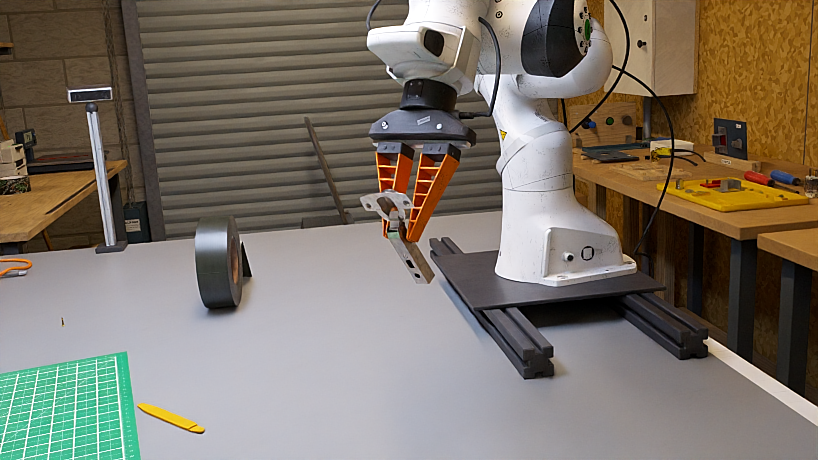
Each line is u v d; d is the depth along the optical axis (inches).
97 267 64.43
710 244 113.94
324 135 162.34
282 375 40.62
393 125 32.39
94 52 153.79
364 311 49.79
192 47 154.90
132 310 52.71
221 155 159.89
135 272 62.22
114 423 36.08
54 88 154.04
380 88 162.11
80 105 155.47
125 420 36.31
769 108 97.40
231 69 156.64
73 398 39.05
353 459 31.87
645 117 126.42
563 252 47.42
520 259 47.93
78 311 53.18
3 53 130.62
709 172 90.00
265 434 34.41
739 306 67.89
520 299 44.68
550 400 36.06
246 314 50.54
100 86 67.39
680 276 123.61
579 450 31.55
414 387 38.27
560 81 43.85
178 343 46.07
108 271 62.99
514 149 46.94
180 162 158.97
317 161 163.25
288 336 46.17
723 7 105.25
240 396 38.40
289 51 157.71
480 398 36.67
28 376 42.18
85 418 36.76
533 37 33.23
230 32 155.17
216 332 47.55
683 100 117.80
